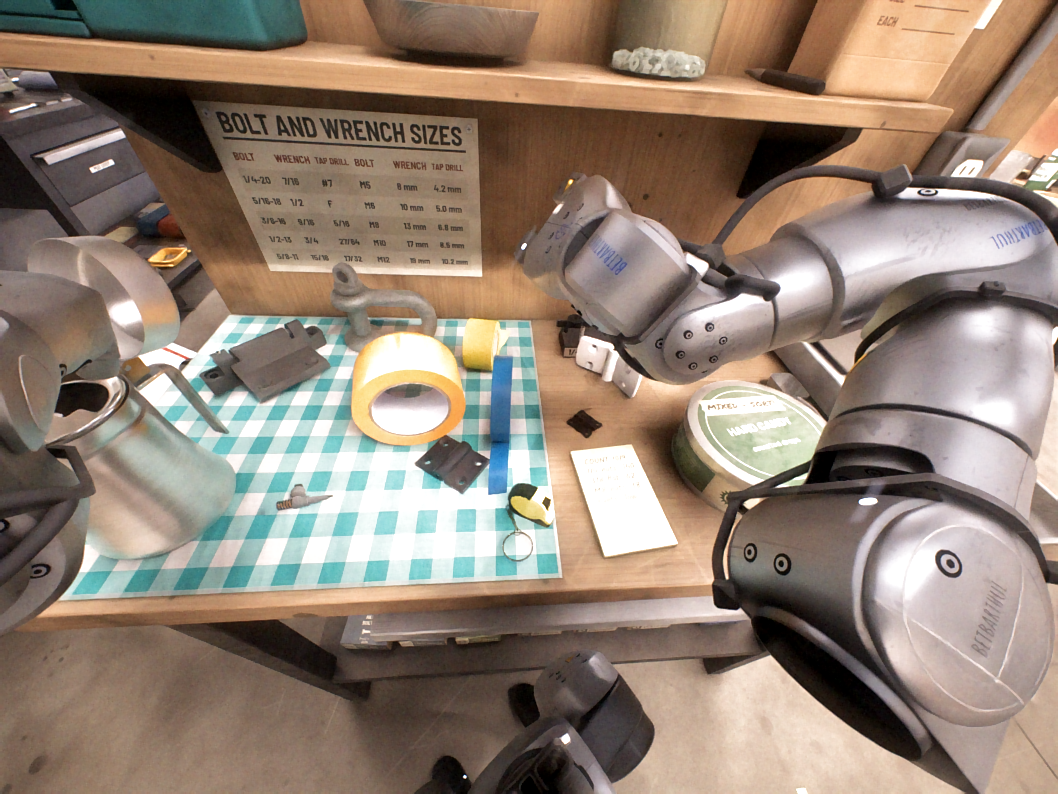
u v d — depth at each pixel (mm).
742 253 204
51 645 1016
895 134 465
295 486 379
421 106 416
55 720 916
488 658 805
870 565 120
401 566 341
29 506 110
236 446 418
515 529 372
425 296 584
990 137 440
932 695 111
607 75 331
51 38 266
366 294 490
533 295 595
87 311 173
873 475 162
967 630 112
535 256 268
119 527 300
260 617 334
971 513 127
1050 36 390
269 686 986
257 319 579
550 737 371
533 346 577
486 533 368
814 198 514
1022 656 114
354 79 288
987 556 119
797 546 144
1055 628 1209
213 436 426
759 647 852
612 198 234
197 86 392
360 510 376
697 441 388
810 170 190
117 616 308
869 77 330
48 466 134
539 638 837
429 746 926
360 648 799
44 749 880
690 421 406
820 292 187
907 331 173
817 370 516
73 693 952
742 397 437
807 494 169
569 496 403
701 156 469
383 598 324
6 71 1631
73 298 168
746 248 561
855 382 179
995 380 145
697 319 191
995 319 158
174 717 933
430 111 419
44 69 273
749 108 317
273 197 470
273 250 517
